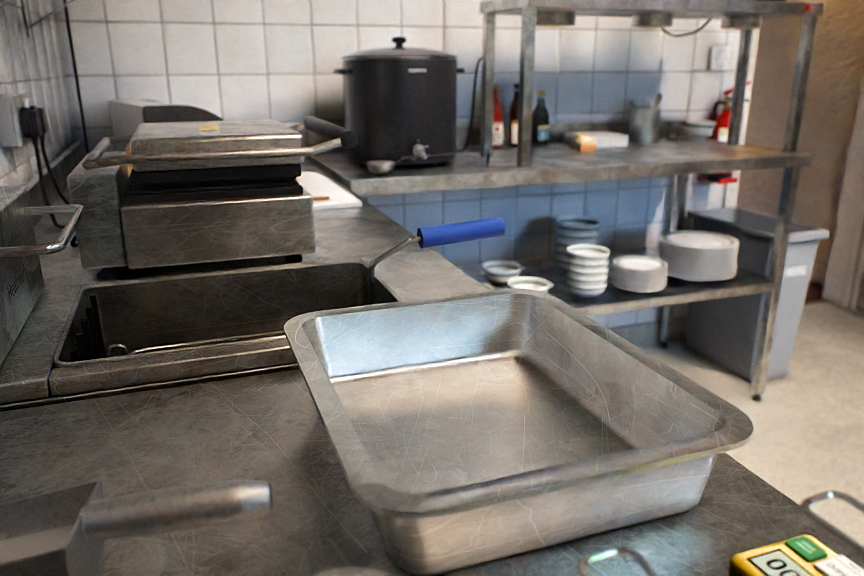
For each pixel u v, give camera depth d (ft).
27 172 4.563
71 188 3.028
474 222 2.880
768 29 13.374
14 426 1.895
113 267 3.367
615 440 1.807
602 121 8.766
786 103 13.172
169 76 6.997
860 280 11.146
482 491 1.240
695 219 9.412
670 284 7.862
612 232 9.365
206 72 7.102
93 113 6.863
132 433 1.858
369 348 2.164
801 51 7.250
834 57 12.117
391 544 1.321
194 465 1.710
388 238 3.913
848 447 7.409
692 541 1.436
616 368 1.867
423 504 1.204
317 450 1.775
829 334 10.479
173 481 1.645
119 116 6.298
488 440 1.808
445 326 2.238
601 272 7.233
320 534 1.459
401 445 1.785
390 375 2.183
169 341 3.011
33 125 4.007
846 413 8.127
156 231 3.136
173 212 3.137
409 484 1.620
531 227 8.919
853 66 11.799
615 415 1.869
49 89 5.738
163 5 6.798
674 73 8.975
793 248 8.337
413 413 1.948
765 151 7.688
